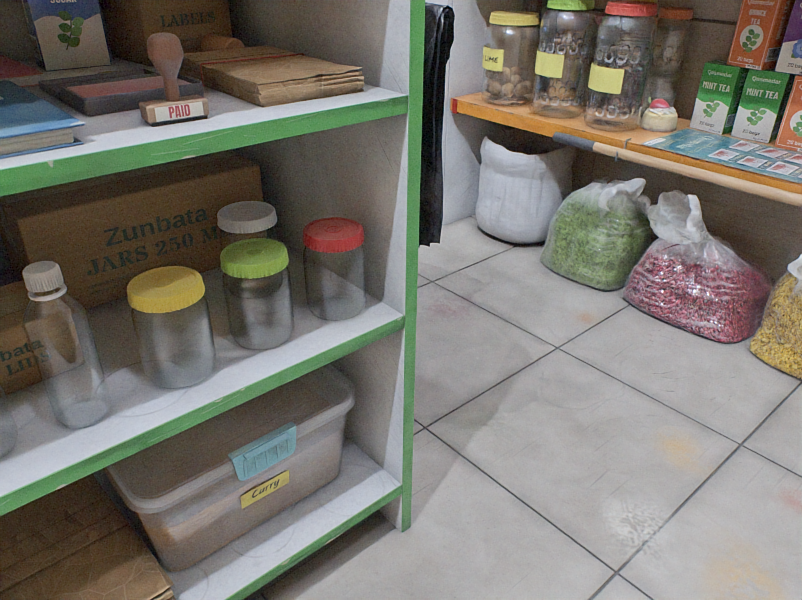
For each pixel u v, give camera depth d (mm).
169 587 730
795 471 1072
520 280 1659
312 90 603
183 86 587
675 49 1477
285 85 586
